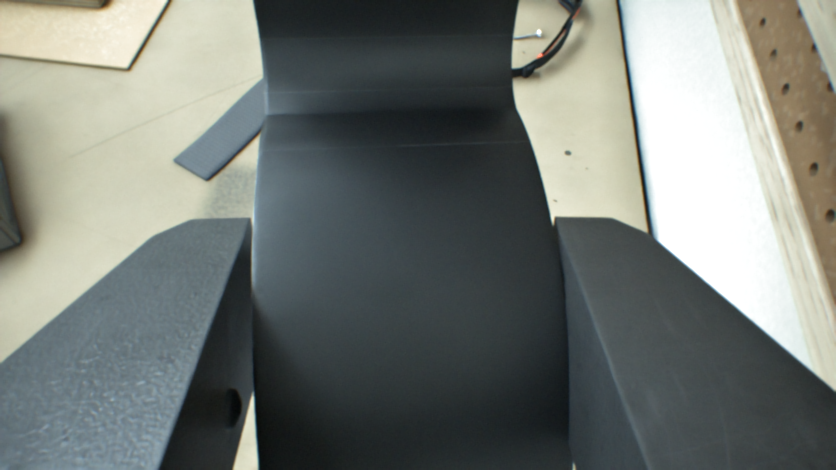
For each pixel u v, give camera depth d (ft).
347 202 0.326
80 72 1.916
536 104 1.903
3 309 1.446
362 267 0.311
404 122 0.371
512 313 0.311
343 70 0.385
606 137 1.832
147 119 1.811
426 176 0.339
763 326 1.090
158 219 1.608
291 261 0.309
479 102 0.390
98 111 1.823
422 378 0.303
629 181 1.737
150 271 0.295
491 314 0.310
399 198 0.330
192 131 1.790
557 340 0.311
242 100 1.856
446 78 0.392
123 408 0.228
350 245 0.315
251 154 1.747
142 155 1.731
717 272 1.289
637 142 1.919
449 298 0.310
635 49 2.040
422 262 0.314
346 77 0.385
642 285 0.292
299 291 0.304
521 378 0.308
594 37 2.100
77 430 0.220
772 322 1.063
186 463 0.234
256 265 0.307
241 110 1.832
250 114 1.824
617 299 0.283
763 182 0.958
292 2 0.356
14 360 0.248
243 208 1.638
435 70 0.391
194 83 1.905
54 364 0.246
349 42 0.379
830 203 0.808
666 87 1.708
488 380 0.306
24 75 1.900
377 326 0.304
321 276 0.308
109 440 0.217
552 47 2.062
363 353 0.301
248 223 0.329
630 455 0.227
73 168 1.696
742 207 1.209
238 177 1.698
